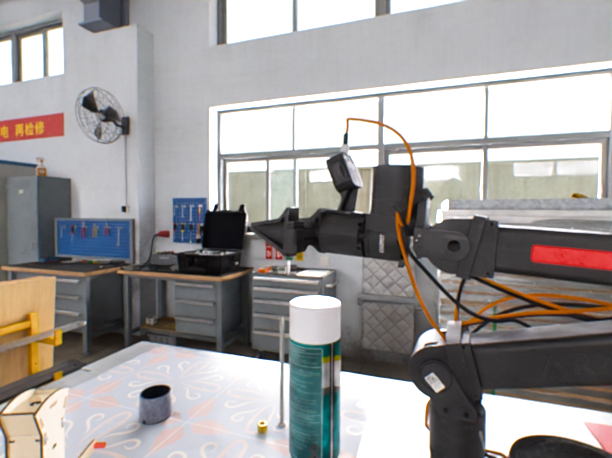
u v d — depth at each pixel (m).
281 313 3.010
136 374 0.632
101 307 3.569
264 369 0.653
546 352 0.345
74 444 0.441
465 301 1.883
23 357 1.340
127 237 3.846
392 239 0.404
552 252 0.341
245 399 0.548
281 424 0.478
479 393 0.366
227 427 0.477
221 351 3.150
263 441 0.448
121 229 3.871
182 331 3.292
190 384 0.596
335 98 3.450
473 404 0.379
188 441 0.448
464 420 0.376
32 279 1.408
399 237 0.392
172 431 0.468
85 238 4.057
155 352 0.731
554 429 0.476
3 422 0.330
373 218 0.410
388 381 0.610
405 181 0.397
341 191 0.441
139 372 0.640
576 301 1.718
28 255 4.184
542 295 0.408
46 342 1.303
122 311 3.814
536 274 0.348
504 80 2.959
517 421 0.494
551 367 0.344
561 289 1.737
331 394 0.396
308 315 0.389
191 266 3.224
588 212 1.688
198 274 3.201
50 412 0.349
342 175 0.436
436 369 0.375
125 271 3.445
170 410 0.501
